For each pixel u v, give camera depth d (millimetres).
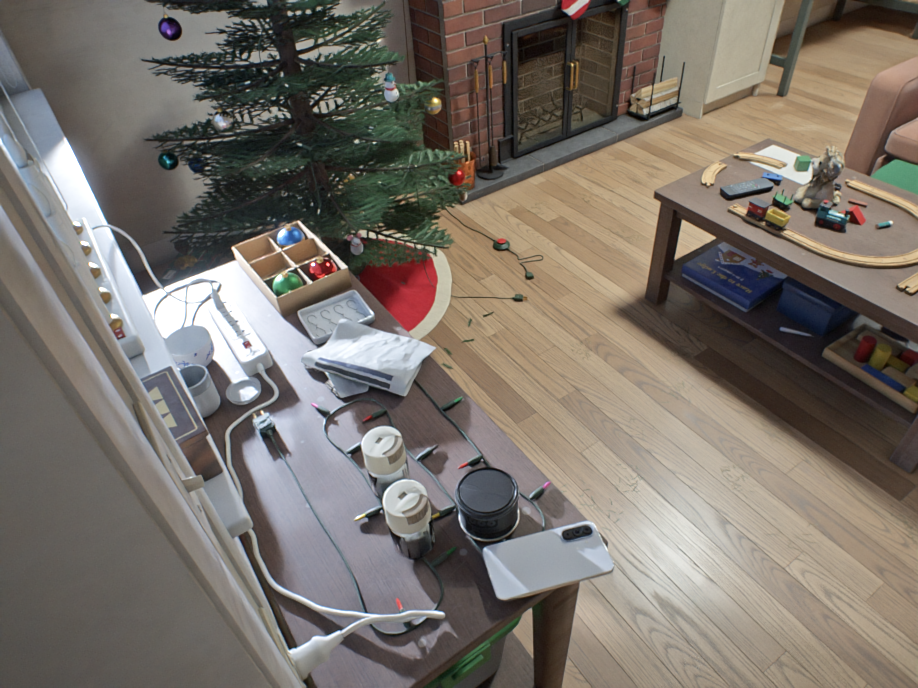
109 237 1128
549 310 2411
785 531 1683
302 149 1868
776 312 2117
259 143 1960
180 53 2412
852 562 1610
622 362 2183
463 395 1083
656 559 1646
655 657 1470
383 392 1100
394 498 809
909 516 1694
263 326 1251
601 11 3024
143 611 304
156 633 318
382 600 825
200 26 2402
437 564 851
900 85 2359
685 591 1580
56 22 2154
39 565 256
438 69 2818
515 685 1258
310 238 1394
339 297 1283
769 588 1573
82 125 2357
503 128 3113
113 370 416
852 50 4186
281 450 1018
